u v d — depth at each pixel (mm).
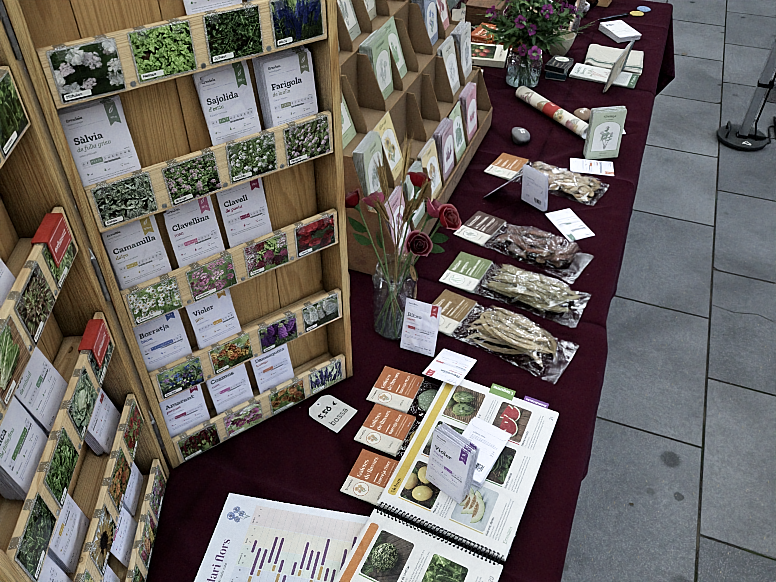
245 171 892
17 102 660
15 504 710
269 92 888
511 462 1121
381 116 1473
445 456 1037
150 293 913
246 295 1105
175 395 1108
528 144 1938
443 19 1812
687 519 1880
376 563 995
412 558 1000
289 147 911
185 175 843
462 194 1750
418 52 1720
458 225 1154
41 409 759
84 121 784
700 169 3219
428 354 1331
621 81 2222
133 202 823
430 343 1317
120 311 900
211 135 877
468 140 1828
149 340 1016
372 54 1432
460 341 1362
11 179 732
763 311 2498
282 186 1023
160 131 860
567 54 2401
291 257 1028
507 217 1676
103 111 791
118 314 901
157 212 851
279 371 1225
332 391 1267
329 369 1241
